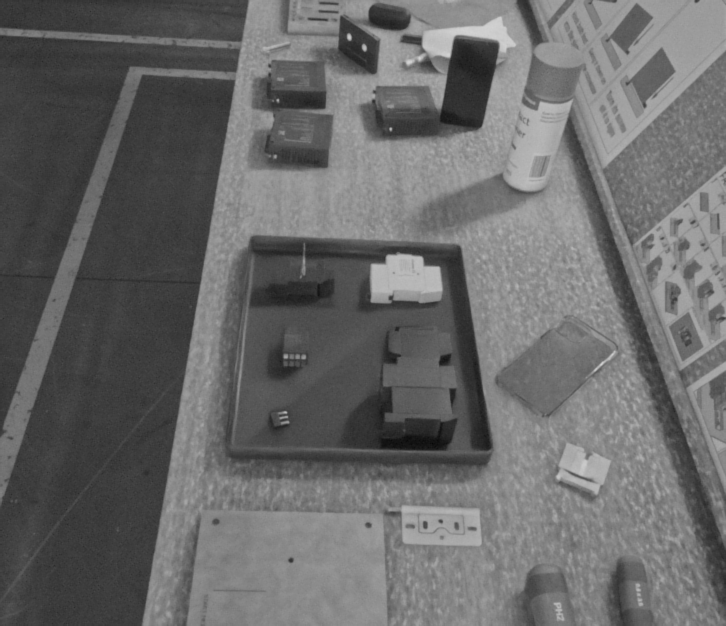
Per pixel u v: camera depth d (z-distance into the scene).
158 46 2.919
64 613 1.478
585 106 1.250
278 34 1.411
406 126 1.209
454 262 1.026
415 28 1.464
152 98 2.681
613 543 0.769
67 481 1.667
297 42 1.397
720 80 1.007
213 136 2.555
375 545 0.734
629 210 1.068
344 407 0.854
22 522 1.596
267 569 0.711
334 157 1.170
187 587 0.709
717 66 1.021
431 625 0.701
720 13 1.053
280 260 1.005
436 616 0.707
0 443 1.718
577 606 0.722
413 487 0.795
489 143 1.223
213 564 0.710
